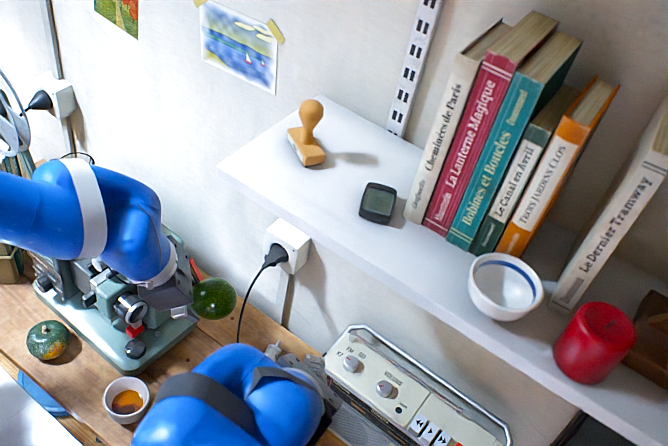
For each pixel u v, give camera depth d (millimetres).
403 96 803
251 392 584
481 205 662
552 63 581
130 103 1188
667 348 626
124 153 1295
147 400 1055
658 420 594
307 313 1215
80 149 1395
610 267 728
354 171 777
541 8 658
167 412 522
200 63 1013
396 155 811
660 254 726
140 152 1258
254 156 768
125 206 827
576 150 573
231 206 1174
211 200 1202
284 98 945
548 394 952
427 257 695
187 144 1151
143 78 1123
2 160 1126
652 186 537
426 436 942
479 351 990
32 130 1481
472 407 1074
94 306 1177
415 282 667
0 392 1047
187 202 1255
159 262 853
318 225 704
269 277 1226
